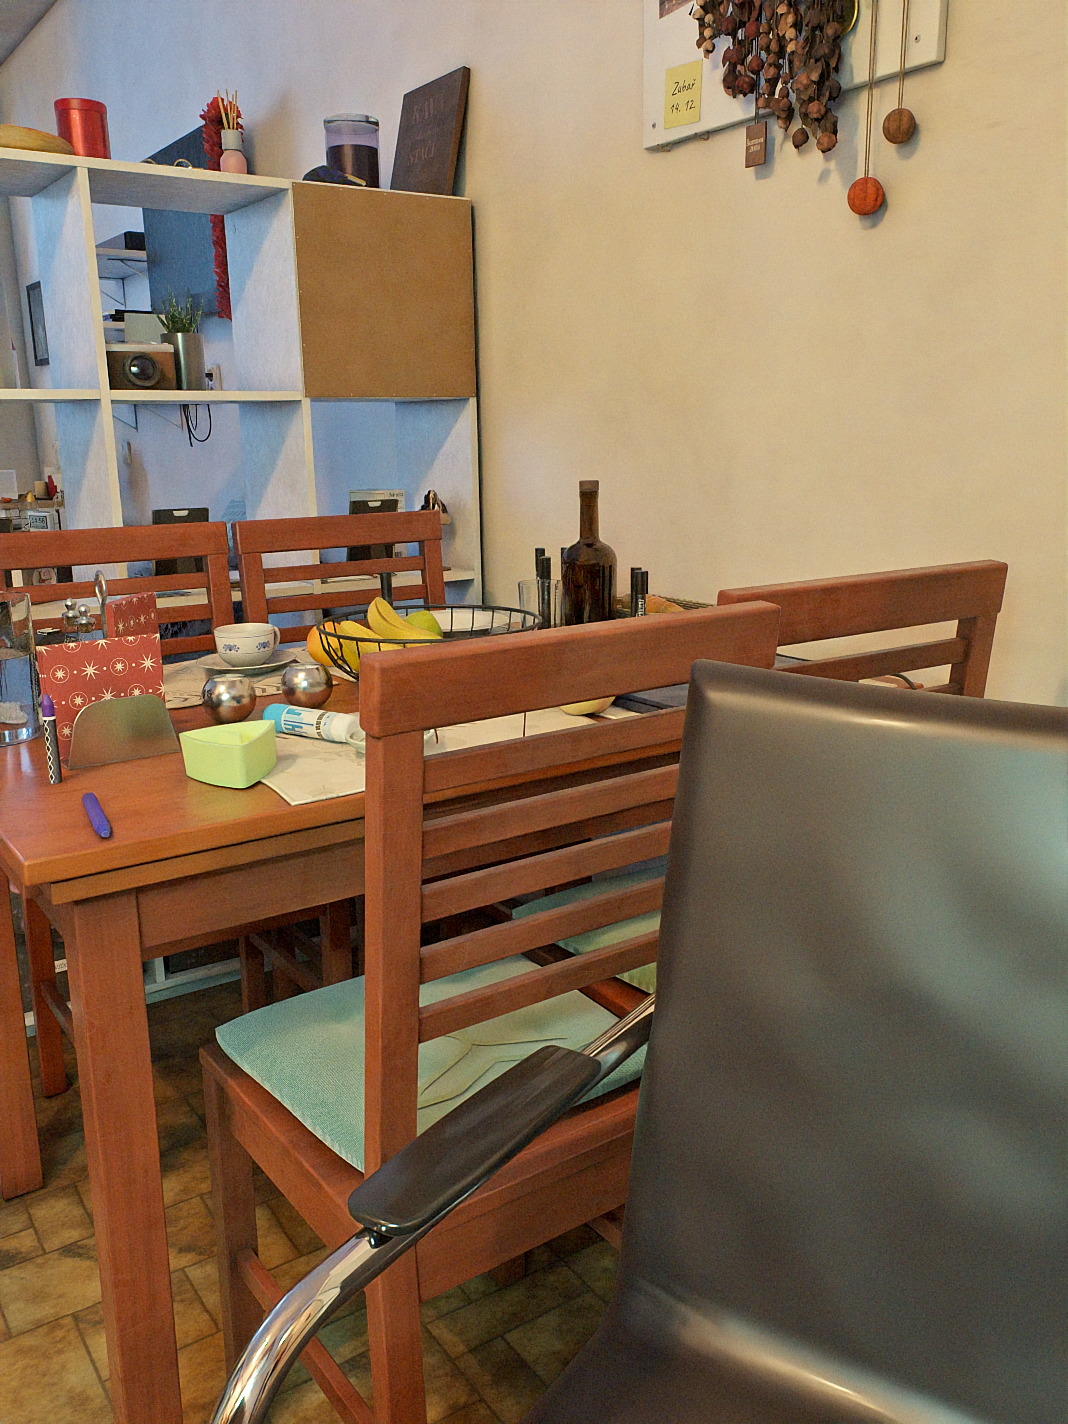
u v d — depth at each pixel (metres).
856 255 1.695
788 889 0.809
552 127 2.216
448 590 2.697
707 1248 0.829
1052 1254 0.711
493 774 0.933
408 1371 1.028
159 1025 2.294
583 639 0.938
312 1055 1.210
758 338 1.868
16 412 5.772
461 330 2.467
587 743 0.981
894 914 0.768
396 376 2.405
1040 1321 0.714
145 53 3.874
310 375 2.306
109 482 2.140
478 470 2.590
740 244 1.873
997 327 1.531
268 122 3.203
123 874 1.084
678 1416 0.759
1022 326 1.503
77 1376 1.456
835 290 1.733
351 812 1.188
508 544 2.534
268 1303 1.270
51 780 1.243
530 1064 0.807
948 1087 0.747
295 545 2.136
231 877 1.186
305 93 3.005
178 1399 1.250
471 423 2.523
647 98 1.971
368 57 2.727
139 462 4.550
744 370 1.902
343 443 3.109
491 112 2.367
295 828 1.157
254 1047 1.242
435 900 0.934
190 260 3.479
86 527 2.311
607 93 2.079
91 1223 1.731
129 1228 1.185
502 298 2.425
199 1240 1.689
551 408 2.340
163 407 4.233
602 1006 1.441
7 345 2.100
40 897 1.263
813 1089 0.793
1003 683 1.595
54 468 5.224
